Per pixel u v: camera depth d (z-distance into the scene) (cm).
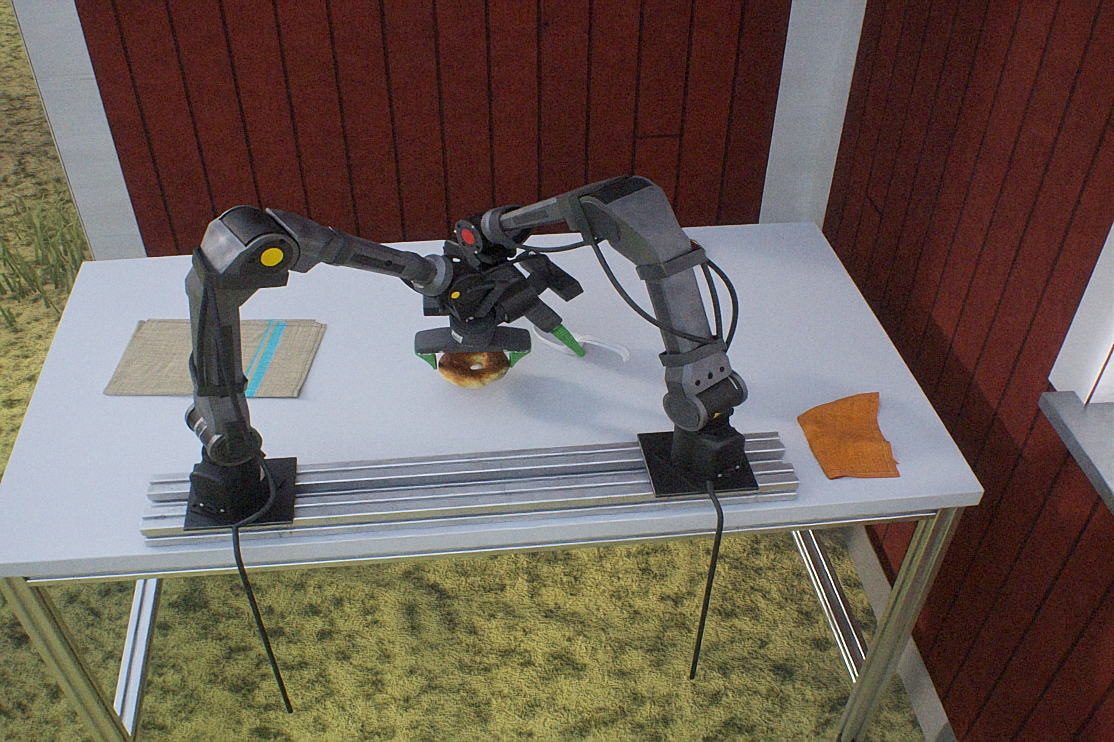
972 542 179.1
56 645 151.7
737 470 142.4
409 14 210.9
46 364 169.4
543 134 232.4
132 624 196.7
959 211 175.4
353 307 181.8
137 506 144.9
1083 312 140.9
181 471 150.4
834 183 233.2
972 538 179.0
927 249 189.0
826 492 147.6
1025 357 157.8
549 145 234.4
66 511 144.0
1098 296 137.1
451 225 246.9
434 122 228.2
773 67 225.5
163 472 150.2
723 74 225.8
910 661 208.7
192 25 208.2
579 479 144.0
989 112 162.3
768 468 145.7
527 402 162.4
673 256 127.9
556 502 141.3
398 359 170.6
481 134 231.1
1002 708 170.8
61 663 156.3
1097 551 141.6
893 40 195.2
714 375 135.4
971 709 182.2
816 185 243.8
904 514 151.6
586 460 146.9
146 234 241.2
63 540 139.8
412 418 159.5
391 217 243.9
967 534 180.8
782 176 244.5
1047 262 149.6
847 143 223.4
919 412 160.8
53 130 220.7
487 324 141.9
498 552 147.0
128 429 157.3
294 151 230.0
